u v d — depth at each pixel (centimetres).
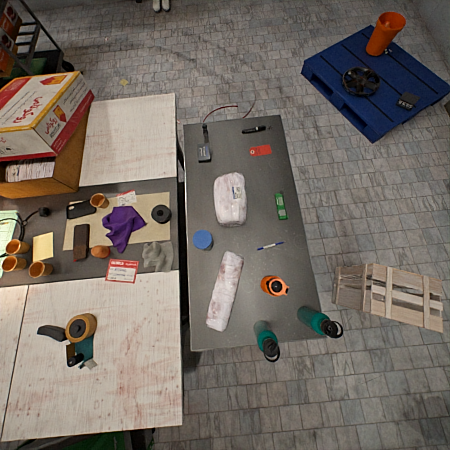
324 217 188.8
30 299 95.9
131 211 104.7
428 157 202.4
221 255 98.4
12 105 99.9
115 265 98.9
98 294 95.3
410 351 155.8
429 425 142.7
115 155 117.2
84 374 86.2
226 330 88.9
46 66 230.6
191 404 151.5
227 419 148.1
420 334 158.8
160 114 124.5
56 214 107.9
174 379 84.4
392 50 225.3
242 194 93.8
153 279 96.3
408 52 243.4
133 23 277.7
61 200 110.2
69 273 98.7
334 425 144.7
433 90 207.4
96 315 92.7
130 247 101.2
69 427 81.1
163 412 81.3
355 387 150.6
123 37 270.3
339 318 164.2
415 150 205.2
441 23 238.0
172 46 261.8
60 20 285.5
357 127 214.6
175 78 245.7
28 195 109.5
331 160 205.6
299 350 158.8
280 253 97.6
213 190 98.1
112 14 284.9
